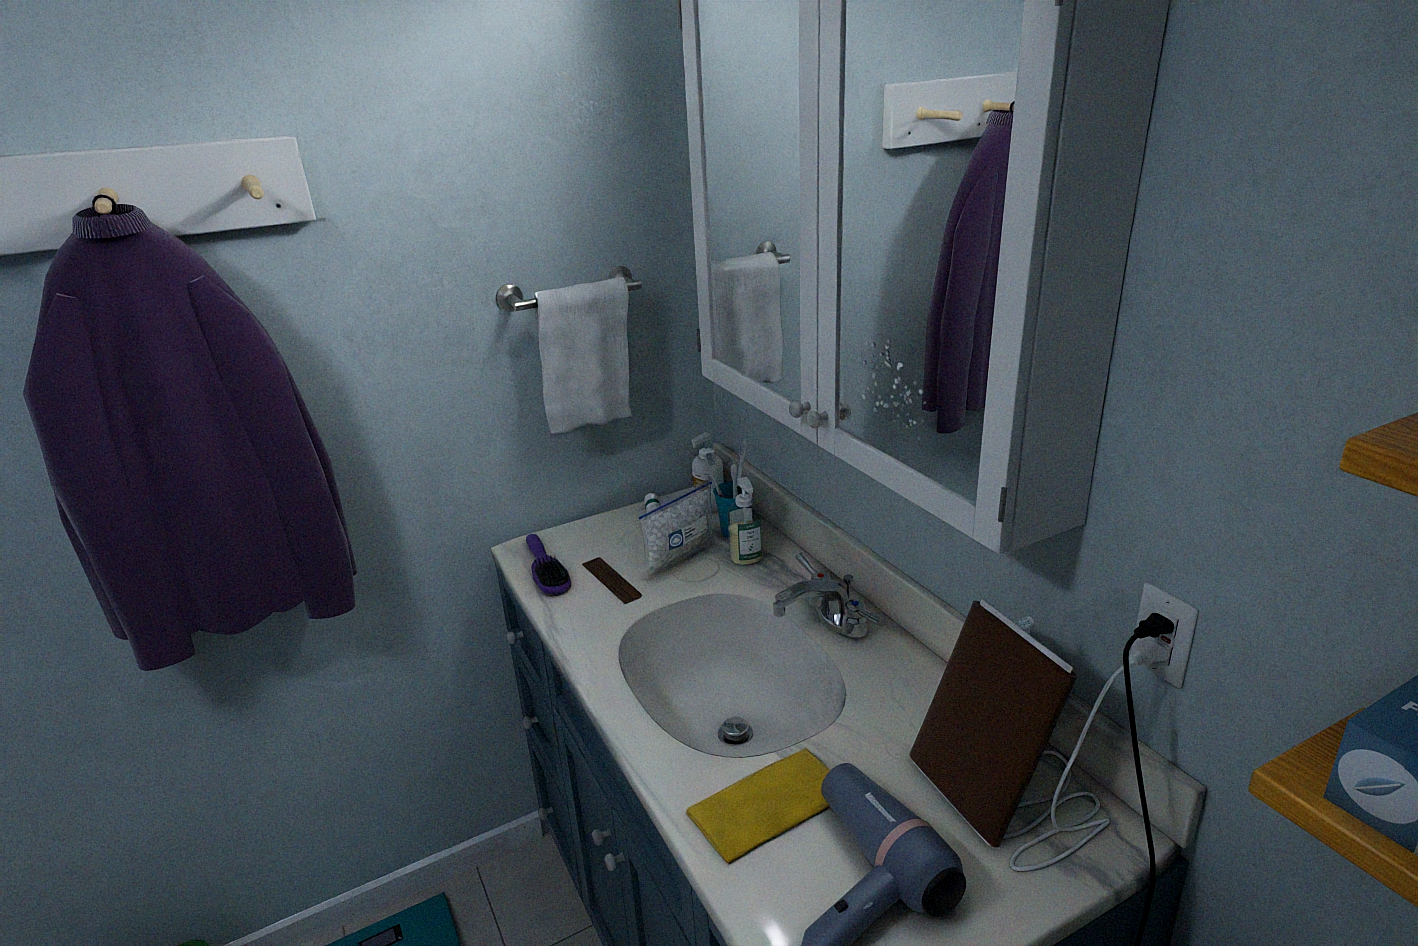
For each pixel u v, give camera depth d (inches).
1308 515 35.26
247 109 55.81
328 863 78.75
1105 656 46.35
